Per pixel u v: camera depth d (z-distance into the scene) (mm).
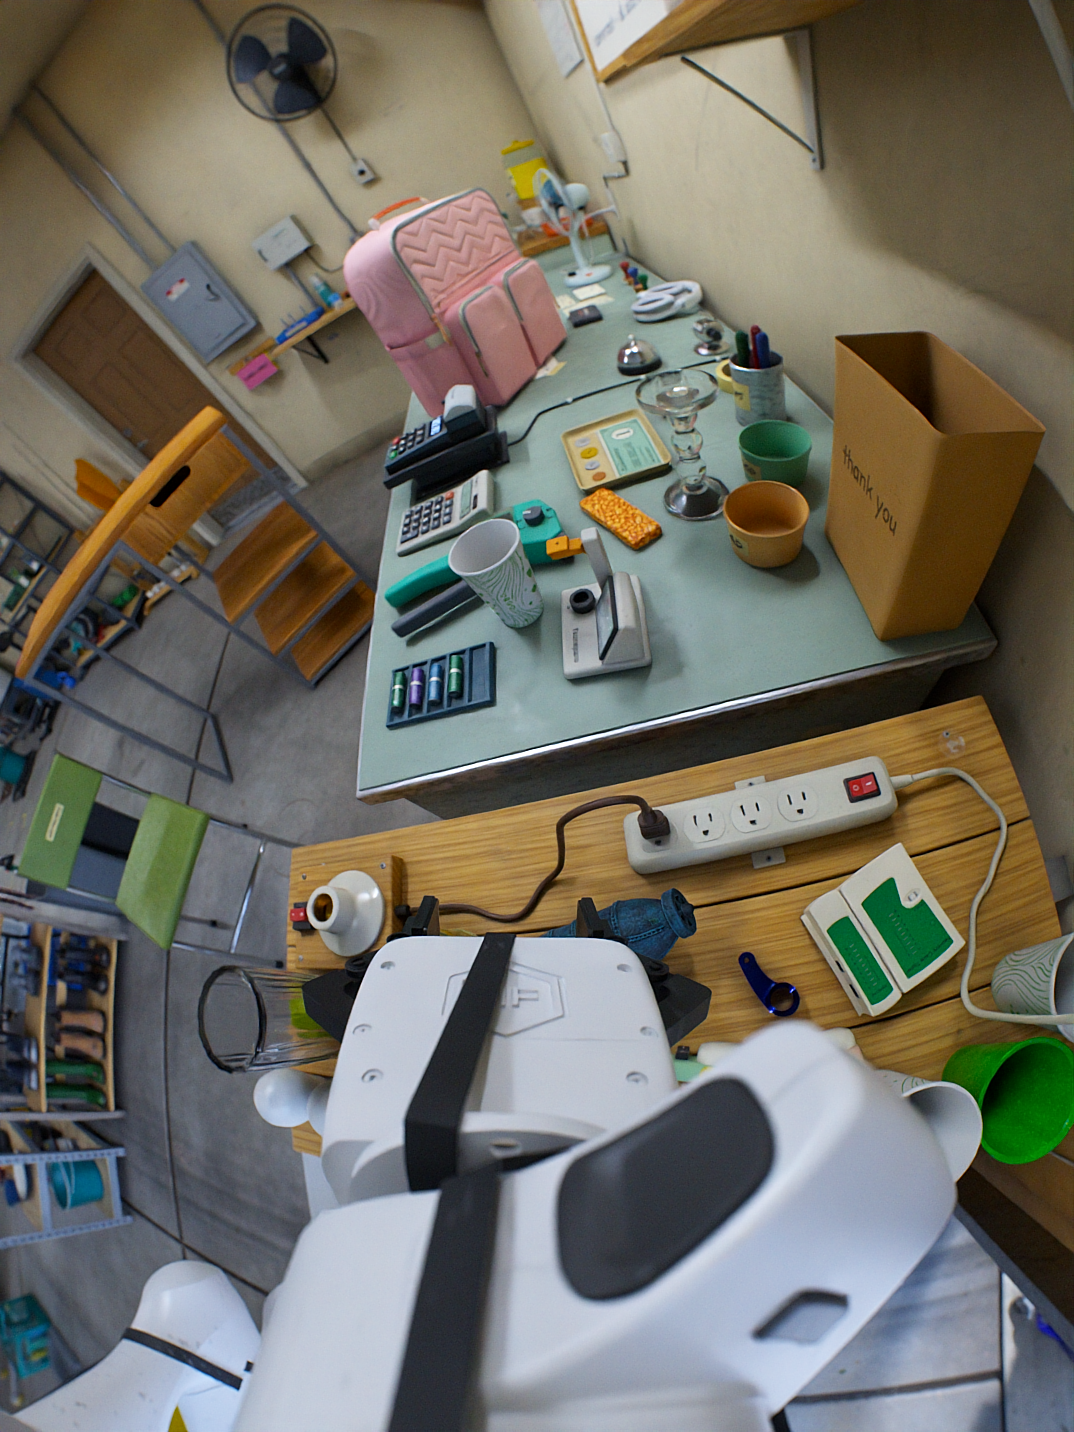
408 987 145
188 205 1100
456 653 569
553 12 347
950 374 229
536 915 439
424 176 1259
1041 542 242
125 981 1724
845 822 340
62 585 1155
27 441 1874
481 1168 57
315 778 1672
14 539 2121
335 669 1866
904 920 294
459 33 667
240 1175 1152
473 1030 114
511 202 1304
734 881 384
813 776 361
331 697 1808
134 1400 116
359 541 2208
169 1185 1218
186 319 1585
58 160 654
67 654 3827
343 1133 87
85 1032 1584
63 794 1060
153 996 1611
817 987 323
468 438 675
